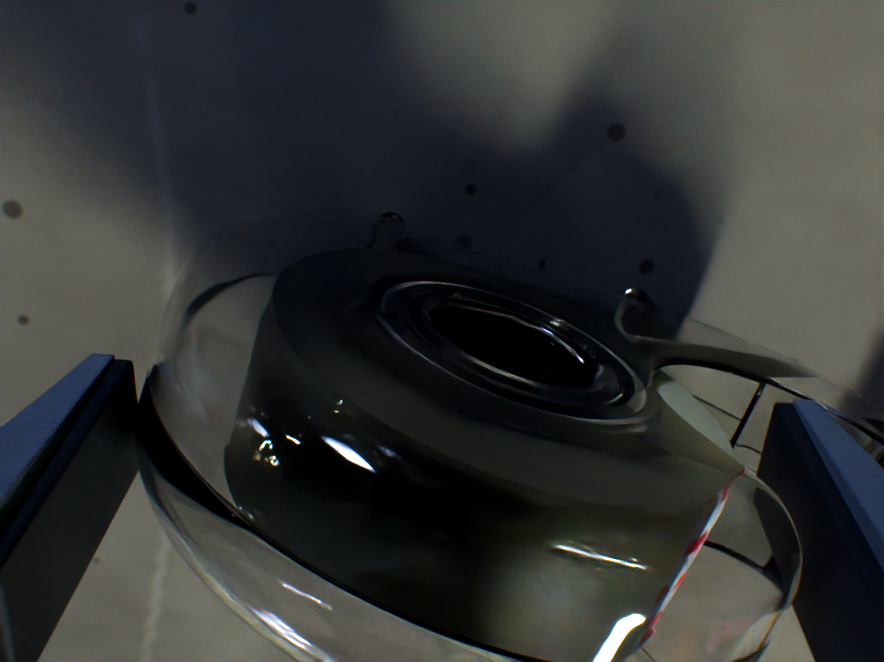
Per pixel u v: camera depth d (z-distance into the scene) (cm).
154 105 13.4
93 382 9.8
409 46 13.5
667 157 14.5
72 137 13.5
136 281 14.3
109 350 14.7
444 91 13.7
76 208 13.8
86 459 9.2
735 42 13.9
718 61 14.0
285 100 13.6
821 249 15.3
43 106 13.3
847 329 15.9
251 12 13.1
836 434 9.7
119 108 13.4
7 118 13.3
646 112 14.2
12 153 13.5
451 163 14.1
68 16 12.9
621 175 14.5
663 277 15.2
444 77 13.7
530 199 14.5
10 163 13.5
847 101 14.4
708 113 14.3
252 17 13.1
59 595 8.8
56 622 8.8
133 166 13.7
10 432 8.9
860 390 16.3
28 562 8.1
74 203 13.8
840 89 14.3
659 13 13.7
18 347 14.5
